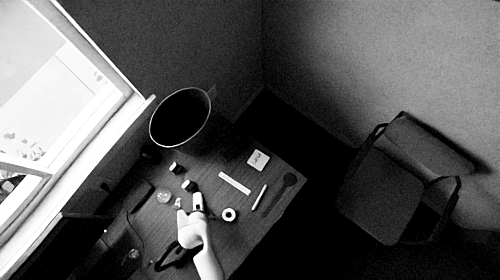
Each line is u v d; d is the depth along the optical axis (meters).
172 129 1.113
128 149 1.109
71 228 0.804
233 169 1.169
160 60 0.932
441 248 1.585
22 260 0.697
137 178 1.194
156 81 0.991
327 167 1.856
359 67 1.154
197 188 1.156
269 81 1.953
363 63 1.112
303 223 1.749
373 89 1.206
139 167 1.211
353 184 1.363
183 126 1.134
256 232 1.074
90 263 1.070
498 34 0.627
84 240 0.921
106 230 1.127
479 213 1.322
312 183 1.830
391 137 1.255
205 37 1.067
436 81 0.884
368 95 1.272
